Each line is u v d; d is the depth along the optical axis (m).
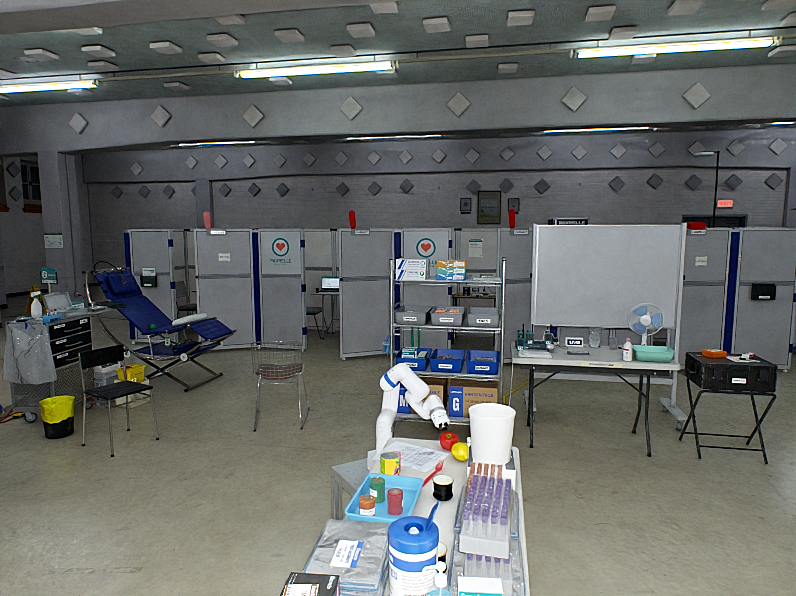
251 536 3.014
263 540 2.975
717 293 6.499
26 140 10.430
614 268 4.785
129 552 2.865
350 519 1.775
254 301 7.731
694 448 4.228
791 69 7.828
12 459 4.038
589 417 4.935
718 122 8.267
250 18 6.165
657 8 5.900
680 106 8.164
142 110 9.884
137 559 2.804
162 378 6.263
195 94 9.574
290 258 7.538
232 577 2.657
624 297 4.797
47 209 10.518
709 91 8.064
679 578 2.646
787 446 4.266
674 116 8.196
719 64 7.885
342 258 6.994
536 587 2.580
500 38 6.812
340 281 7.012
